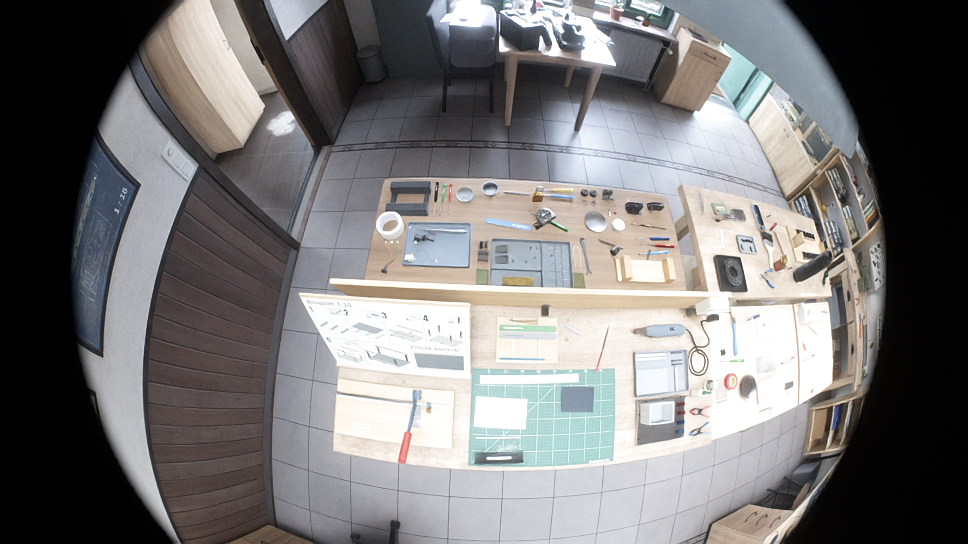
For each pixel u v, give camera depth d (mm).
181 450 733
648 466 1433
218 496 862
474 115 2383
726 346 918
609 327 911
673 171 2198
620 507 1347
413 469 1471
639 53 2168
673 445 763
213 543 594
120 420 377
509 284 1053
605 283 1068
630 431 792
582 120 2193
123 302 561
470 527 1341
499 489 1429
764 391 832
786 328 922
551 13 1797
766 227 1054
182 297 933
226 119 1996
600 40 1714
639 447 771
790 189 2020
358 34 2227
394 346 776
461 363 815
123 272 565
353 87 2496
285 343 1718
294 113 1920
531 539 1302
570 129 2330
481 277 1076
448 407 817
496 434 802
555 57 1608
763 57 64
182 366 890
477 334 910
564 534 1305
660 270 1072
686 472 1387
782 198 2170
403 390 833
